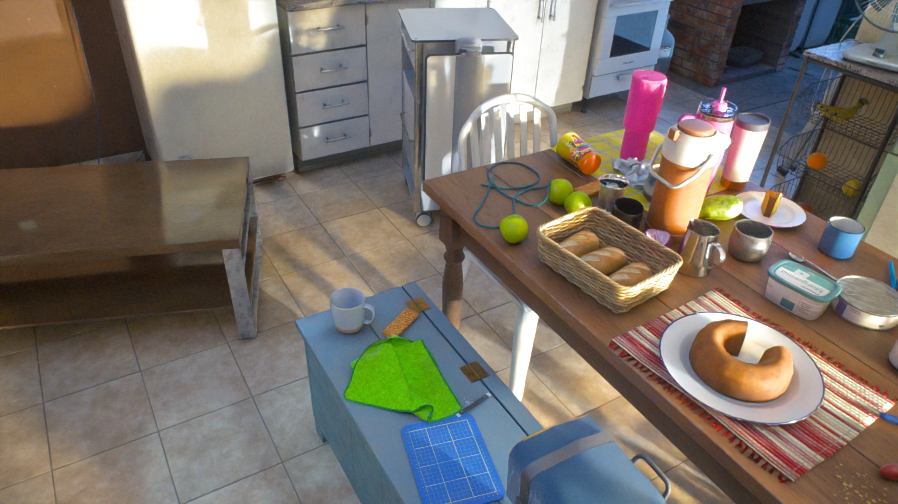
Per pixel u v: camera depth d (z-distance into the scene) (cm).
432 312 185.6
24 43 294.2
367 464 161.0
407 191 332.8
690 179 150.1
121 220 221.7
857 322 138.8
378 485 157.3
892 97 267.0
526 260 154.5
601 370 144.4
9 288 234.0
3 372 222.9
